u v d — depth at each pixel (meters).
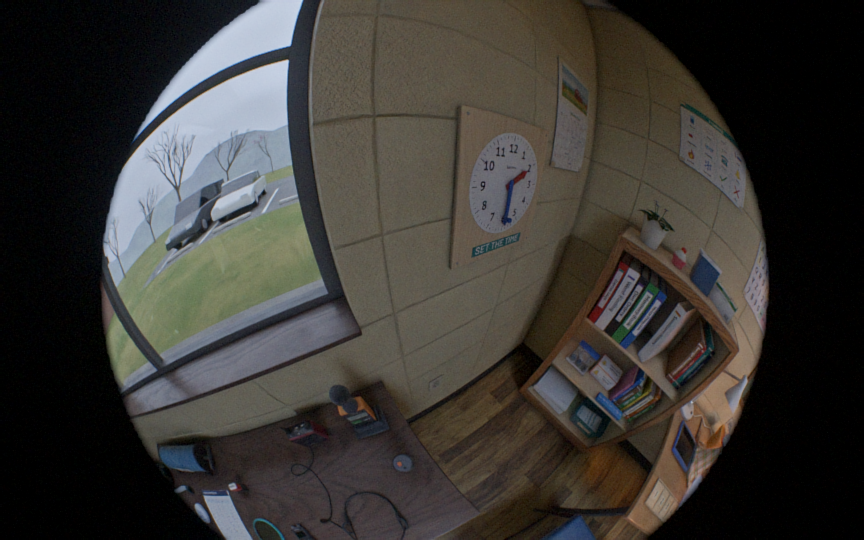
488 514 0.606
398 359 0.608
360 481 0.348
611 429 0.726
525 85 0.296
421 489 0.347
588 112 0.454
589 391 0.779
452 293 0.572
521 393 1.246
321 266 0.424
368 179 0.282
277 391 0.387
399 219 0.355
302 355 0.356
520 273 0.764
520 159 0.410
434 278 0.495
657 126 0.275
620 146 0.489
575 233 0.880
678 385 0.339
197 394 0.200
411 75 0.203
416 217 0.372
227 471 0.201
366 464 0.392
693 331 0.344
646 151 0.392
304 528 0.166
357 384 0.563
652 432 0.521
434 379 0.868
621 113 0.390
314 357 0.408
